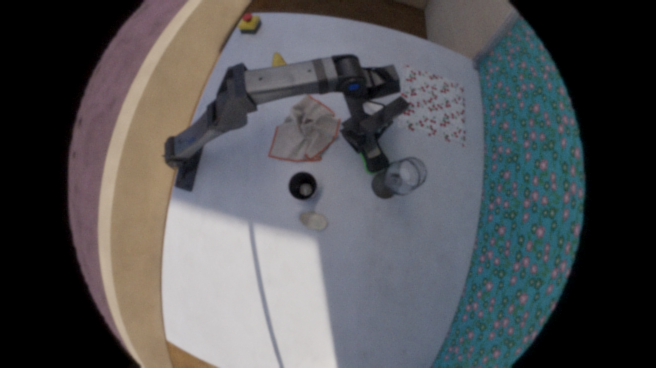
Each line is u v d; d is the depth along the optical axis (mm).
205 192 641
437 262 619
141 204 1151
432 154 659
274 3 1723
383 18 1698
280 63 687
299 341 588
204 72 1525
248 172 649
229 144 659
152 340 1086
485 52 610
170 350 1304
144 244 1200
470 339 451
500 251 482
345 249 625
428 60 704
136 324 932
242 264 617
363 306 604
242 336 586
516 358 177
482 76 674
